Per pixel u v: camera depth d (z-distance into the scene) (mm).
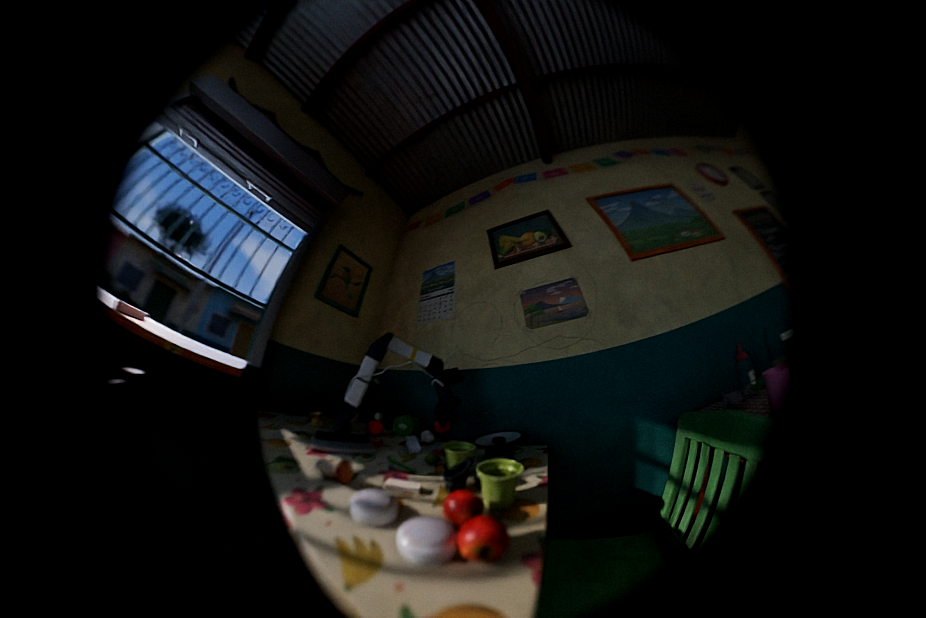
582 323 596
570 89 550
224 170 265
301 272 790
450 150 1264
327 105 711
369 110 864
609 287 574
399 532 103
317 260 896
